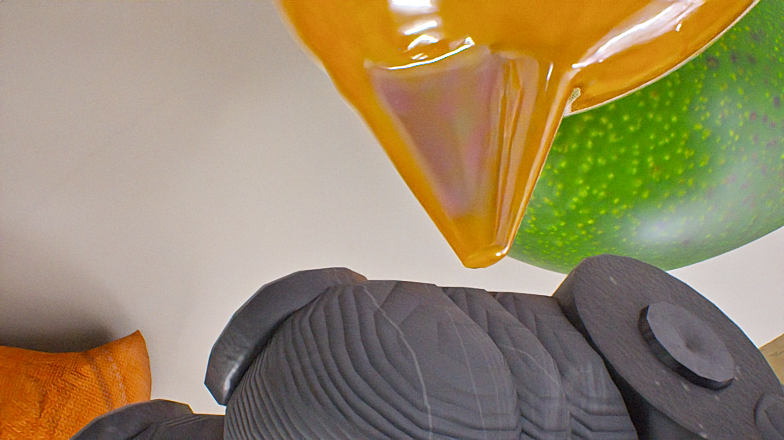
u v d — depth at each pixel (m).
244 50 0.291
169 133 0.299
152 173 0.304
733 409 0.073
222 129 0.301
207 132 0.301
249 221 0.318
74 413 0.309
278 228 0.321
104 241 0.312
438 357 0.064
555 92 0.150
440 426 0.062
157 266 0.319
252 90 0.297
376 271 0.335
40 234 0.307
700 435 0.069
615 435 0.069
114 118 0.294
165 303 0.326
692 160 0.245
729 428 0.071
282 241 0.323
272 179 0.312
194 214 0.313
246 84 0.296
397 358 0.063
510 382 0.065
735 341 0.079
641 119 0.240
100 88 0.289
